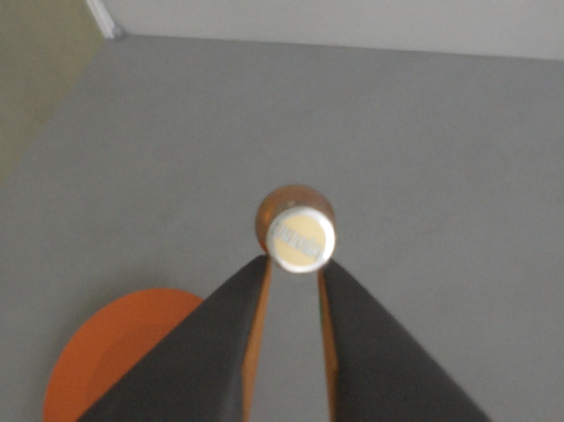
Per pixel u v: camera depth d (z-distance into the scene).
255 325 0.110
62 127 0.643
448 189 0.501
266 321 0.442
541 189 0.486
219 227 0.511
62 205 0.560
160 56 0.709
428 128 0.555
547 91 0.564
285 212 0.137
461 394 0.081
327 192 0.520
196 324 0.108
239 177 0.549
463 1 0.554
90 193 0.566
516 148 0.521
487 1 0.546
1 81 1.179
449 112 0.565
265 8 0.639
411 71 0.616
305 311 0.442
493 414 0.371
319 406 0.392
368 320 0.111
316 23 0.640
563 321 0.406
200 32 0.712
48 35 1.227
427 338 0.413
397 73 0.618
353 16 0.614
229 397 0.080
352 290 0.133
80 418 0.073
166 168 0.573
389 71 0.622
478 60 0.612
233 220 0.514
